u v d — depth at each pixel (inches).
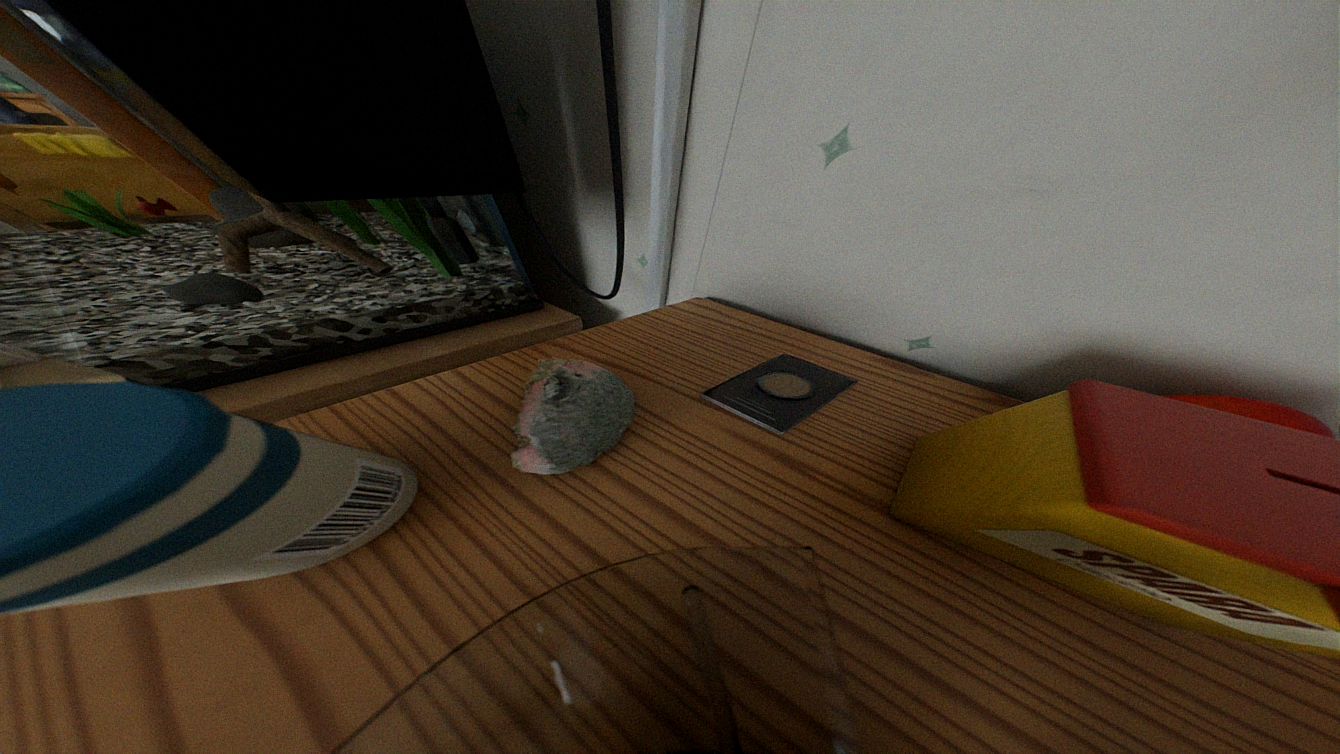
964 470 4.62
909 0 4.69
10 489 1.99
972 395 8.01
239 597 3.78
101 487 2.04
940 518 4.43
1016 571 4.70
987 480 4.10
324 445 3.73
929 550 4.85
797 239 8.43
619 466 5.60
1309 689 3.86
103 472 2.11
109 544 2.13
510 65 8.92
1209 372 6.13
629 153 9.09
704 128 7.52
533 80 8.90
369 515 4.00
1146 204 4.99
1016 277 6.58
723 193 8.52
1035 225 5.83
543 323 14.00
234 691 3.20
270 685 3.25
